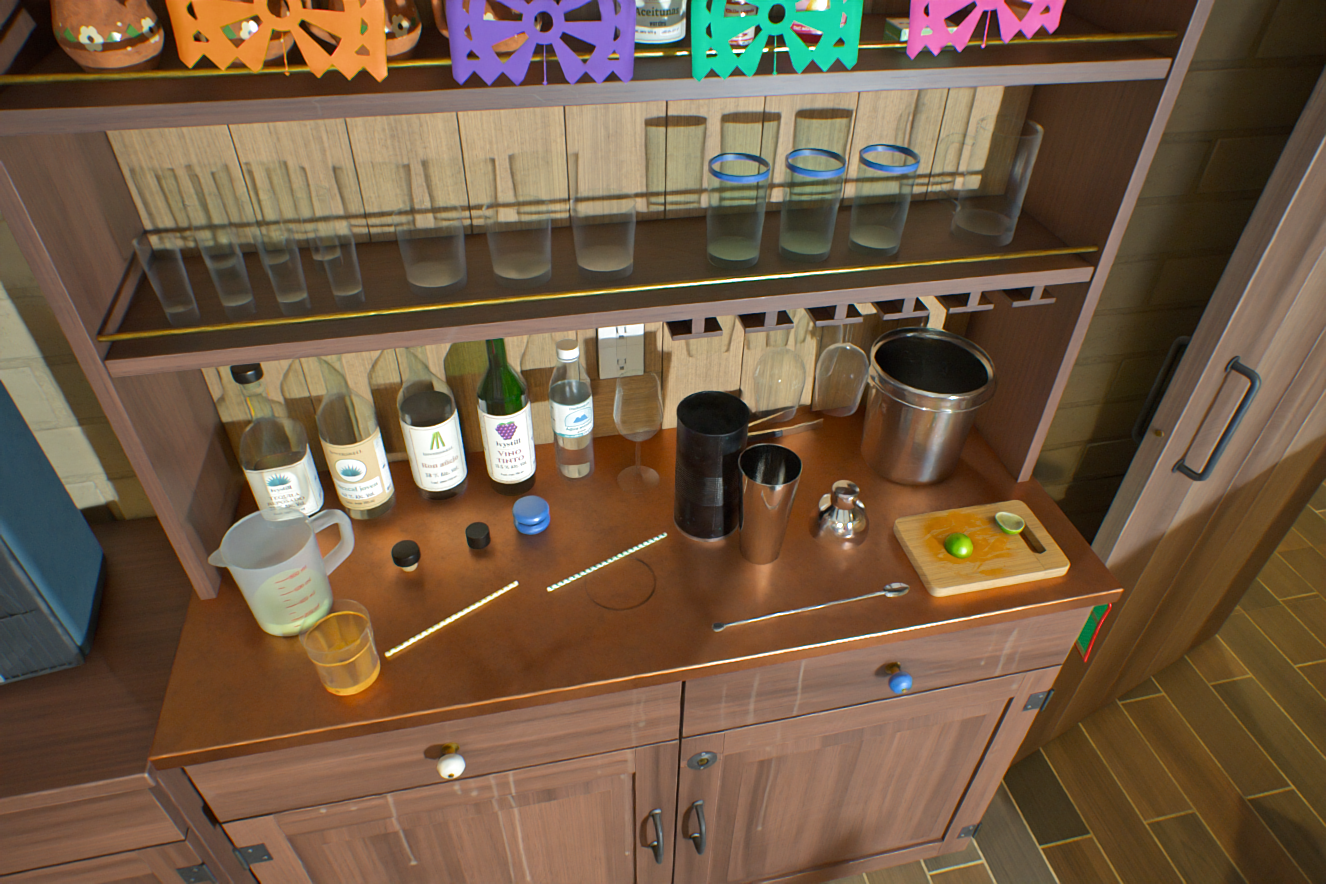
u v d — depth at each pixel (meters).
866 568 1.216
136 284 1.014
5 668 1.065
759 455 1.174
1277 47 1.263
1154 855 1.829
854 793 1.459
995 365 1.385
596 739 1.172
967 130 1.220
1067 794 1.935
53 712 1.075
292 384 1.241
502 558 1.216
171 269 1.063
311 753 1.053
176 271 1.060
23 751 1.033
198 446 1.150
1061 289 1.198
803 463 1.390
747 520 1.163
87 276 0.894
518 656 1.087
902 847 1.674
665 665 1.081
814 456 1.404
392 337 0.964
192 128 0.997
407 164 1.079
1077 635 1.284
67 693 1.096
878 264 1.057
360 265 1.081
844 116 1.166
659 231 1.172
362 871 1.265
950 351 1.363
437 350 1.258
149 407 1.008
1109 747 2.029
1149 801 1.925
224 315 0.982
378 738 1.063
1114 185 1.070
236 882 1.295
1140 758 2.008
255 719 1.007
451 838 1.260
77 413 1.212
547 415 1.378
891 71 0.895
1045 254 1.101
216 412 1.238
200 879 1.215
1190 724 2.081
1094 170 1.102
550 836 1.321
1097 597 1.193
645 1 0.872
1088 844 1.846
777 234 1.173
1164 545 1.604
